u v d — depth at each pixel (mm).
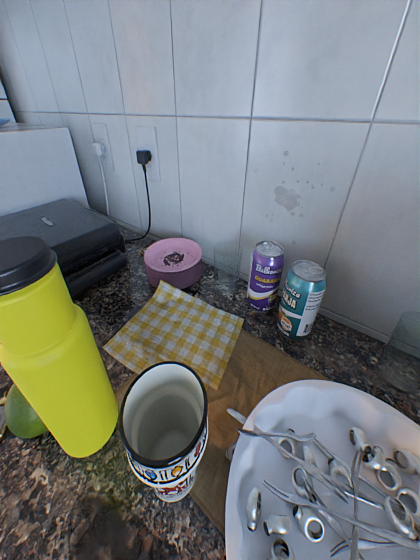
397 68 282
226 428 297
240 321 438
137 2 457
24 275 156
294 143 385
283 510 236
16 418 254
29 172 629
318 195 395
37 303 167
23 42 764
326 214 399
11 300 155
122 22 497
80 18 567
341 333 422
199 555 214
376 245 371
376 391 336
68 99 736
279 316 408
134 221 784
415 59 271
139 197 712
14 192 613
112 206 834
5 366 180
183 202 603
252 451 251
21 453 278
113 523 230
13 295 156
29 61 788
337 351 391
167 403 260
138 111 572
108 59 564
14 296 156
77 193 754
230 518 199
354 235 385
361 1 278
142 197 703
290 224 447
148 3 444
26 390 192
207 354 381
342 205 378
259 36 356
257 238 506
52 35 658
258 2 340
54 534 225
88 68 621
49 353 184
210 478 258
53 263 177
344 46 303
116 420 290
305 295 347
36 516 235
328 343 404
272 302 444
